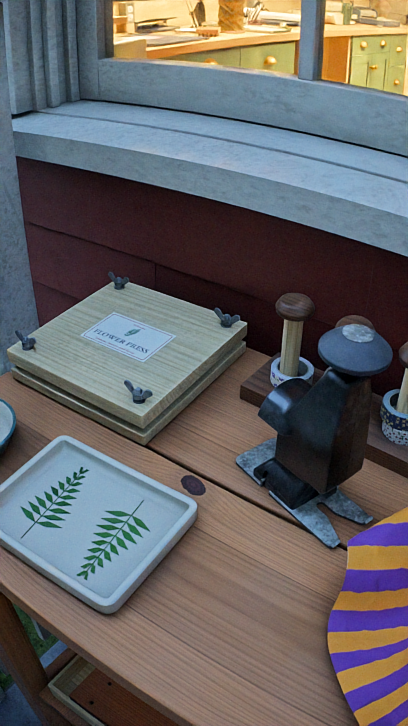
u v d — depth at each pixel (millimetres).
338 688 360
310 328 650
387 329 585
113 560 442
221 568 445
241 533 472
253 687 364
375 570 389
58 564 437
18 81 700
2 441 511
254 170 541
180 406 581
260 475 510
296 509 488
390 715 311
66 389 575
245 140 589
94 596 402
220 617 410
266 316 679
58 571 418
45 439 557
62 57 729
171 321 648
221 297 706
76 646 395
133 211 717
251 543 464
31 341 597
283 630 400
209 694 360
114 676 381
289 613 411
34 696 807
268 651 386
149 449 556
